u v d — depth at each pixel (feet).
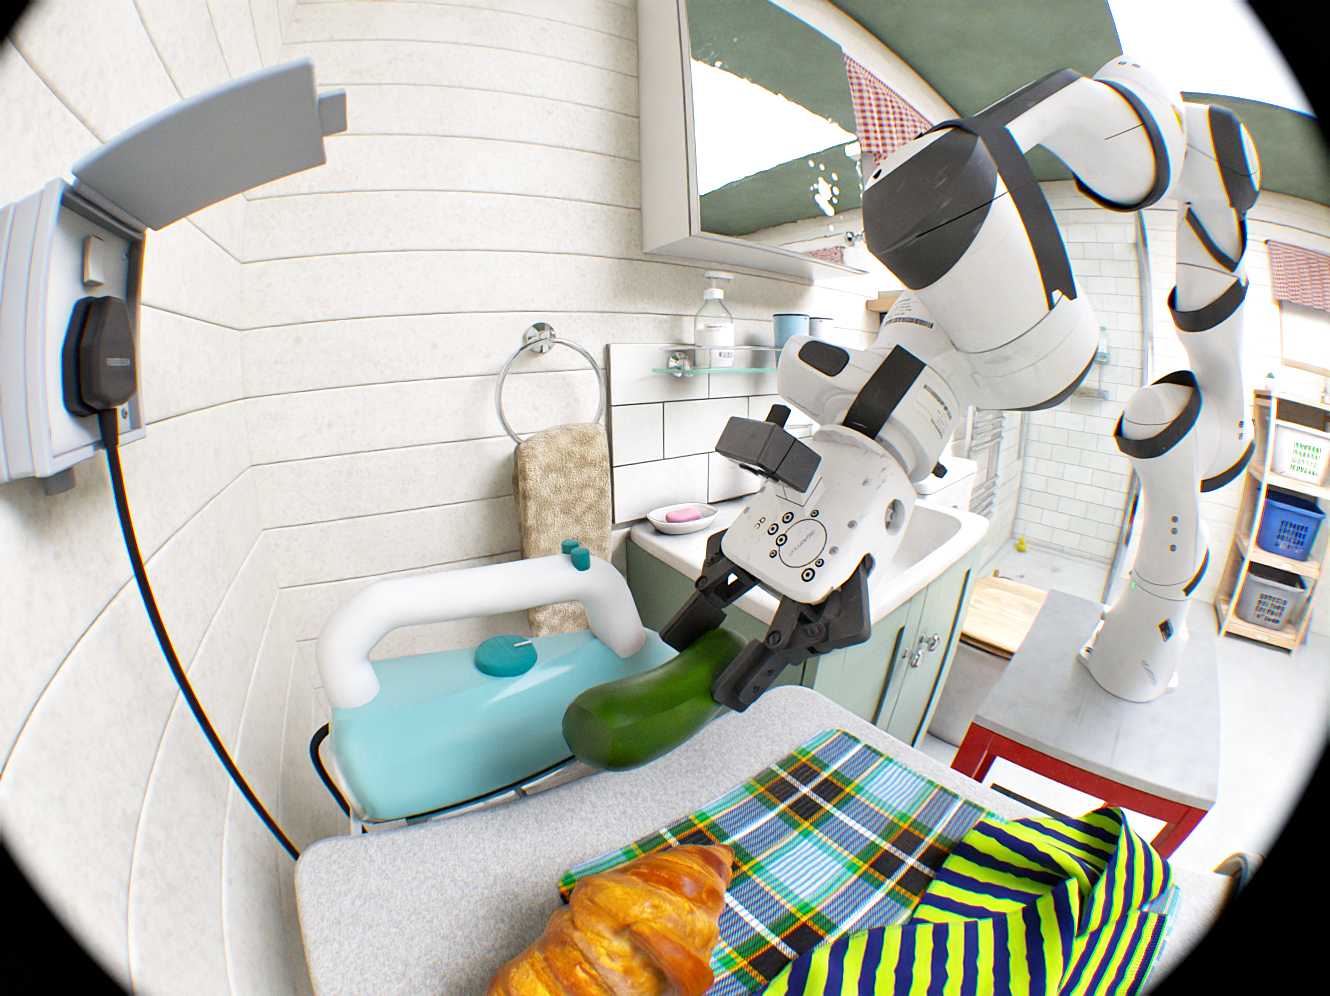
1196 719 0.605
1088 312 0.576
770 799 0.693
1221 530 3.357
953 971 0.219
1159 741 0.664
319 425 1.771
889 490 0.788
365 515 1.933
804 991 0.274
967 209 0.560
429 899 0.449
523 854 0.581
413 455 2.021
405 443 1.994
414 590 0.771
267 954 0.299
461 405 2.108
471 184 1.941
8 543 0.179
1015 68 3.076
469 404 2.127
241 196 1.304
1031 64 2.848
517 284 2.152
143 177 0.310
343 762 0.602
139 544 0.609
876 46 3.481
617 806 0.708
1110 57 1.878
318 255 1.650
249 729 0.918
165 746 0.455
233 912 0.317
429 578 0.805
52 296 0.227
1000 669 2.851
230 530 1.243
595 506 2.241
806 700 0.983
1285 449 1.726
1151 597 0.975
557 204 2.179
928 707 2.544
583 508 2.209
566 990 0.265
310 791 1.187
